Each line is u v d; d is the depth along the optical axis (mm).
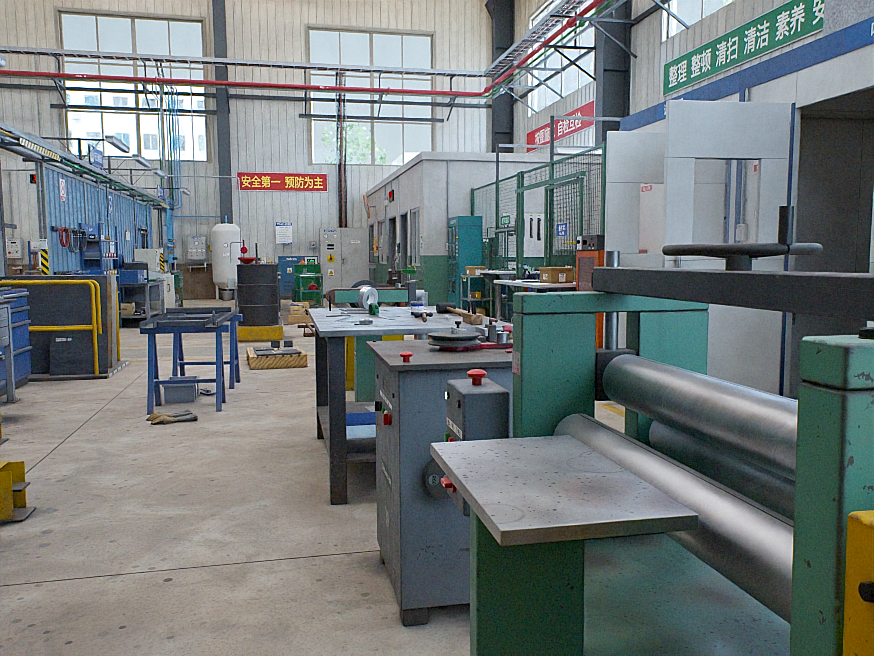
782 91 5376
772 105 5187
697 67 12387
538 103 20259
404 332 3542
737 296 1046
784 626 1165
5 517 3401
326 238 21162
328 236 21168
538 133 19903
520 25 21227
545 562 1048
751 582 837
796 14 10052
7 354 6186
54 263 9978
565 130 18046
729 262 1084
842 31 4801
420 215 13694
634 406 1333
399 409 2341
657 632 1145
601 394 1491
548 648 1061
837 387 632
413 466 2365
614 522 865
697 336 1521
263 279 10629
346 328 3562
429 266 13501
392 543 2551
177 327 5822
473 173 13515
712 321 5259
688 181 5132
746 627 1161
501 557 1034
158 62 19674
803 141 5954
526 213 13768
